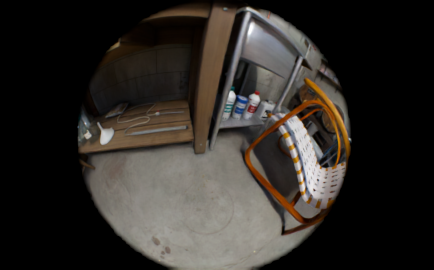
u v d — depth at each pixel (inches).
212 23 5.23
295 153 14.07
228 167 25.91
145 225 10.81
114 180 14.42
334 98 24.34
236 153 29.66
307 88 34.73
